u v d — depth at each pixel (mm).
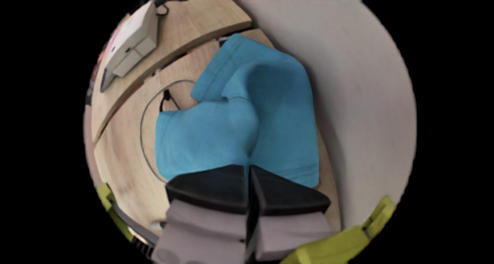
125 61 135
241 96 104
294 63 142
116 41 87
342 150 166
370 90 80
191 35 186
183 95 177
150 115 171
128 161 161
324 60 127
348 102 122
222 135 99
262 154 124
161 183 165
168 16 188
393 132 60
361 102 100
